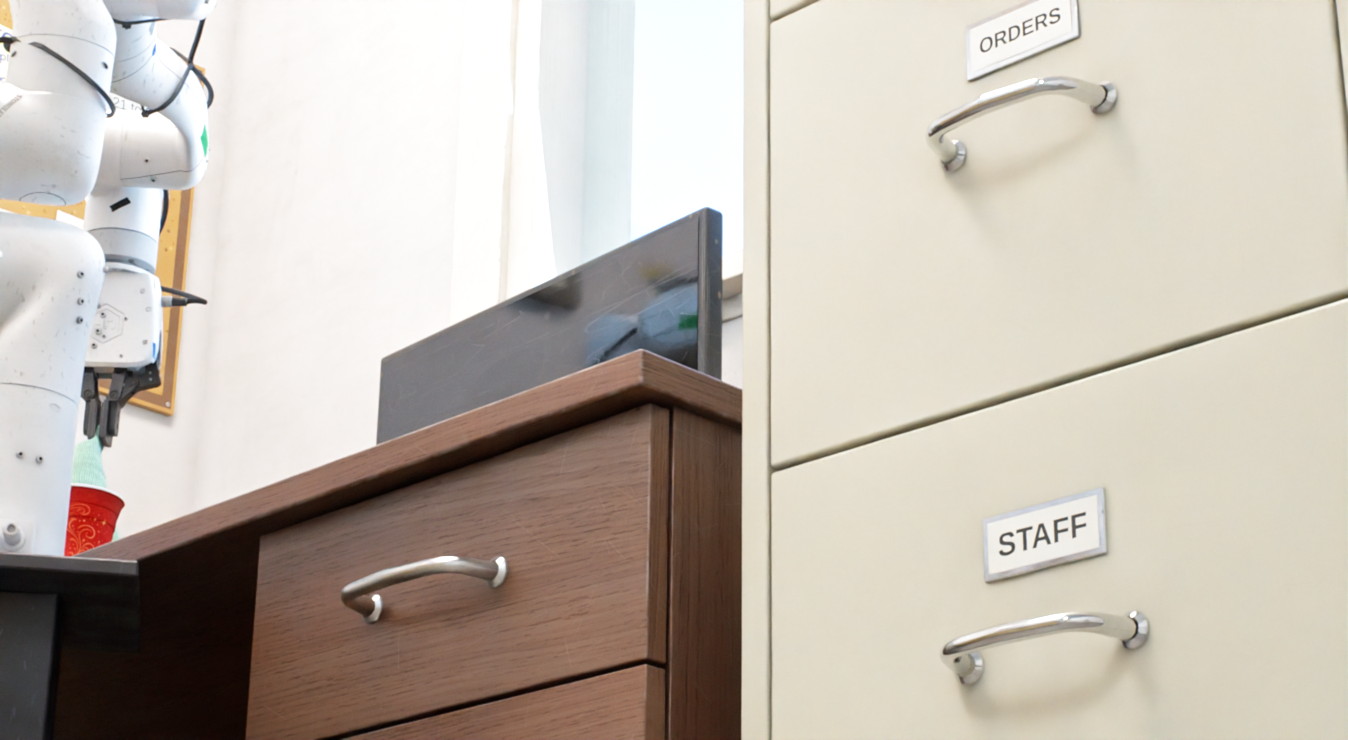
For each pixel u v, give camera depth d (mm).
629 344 2383
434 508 1729
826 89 1625
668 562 1579
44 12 2036
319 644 1779
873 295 1545
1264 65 1381
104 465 3126
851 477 1516
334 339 3089
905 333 1517
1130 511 1363
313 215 3197
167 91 2364
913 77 1572
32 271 1985
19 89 2019
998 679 1396
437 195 3019
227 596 2026
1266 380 1324
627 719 1538
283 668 1802
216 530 1875
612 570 1584
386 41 3188
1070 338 1426
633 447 1602
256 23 3427
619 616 1568
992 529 1425
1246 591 1297
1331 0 1362
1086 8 1485
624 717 1540
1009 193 1489
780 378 1582
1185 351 1366
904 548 1471
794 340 1583
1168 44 1433
